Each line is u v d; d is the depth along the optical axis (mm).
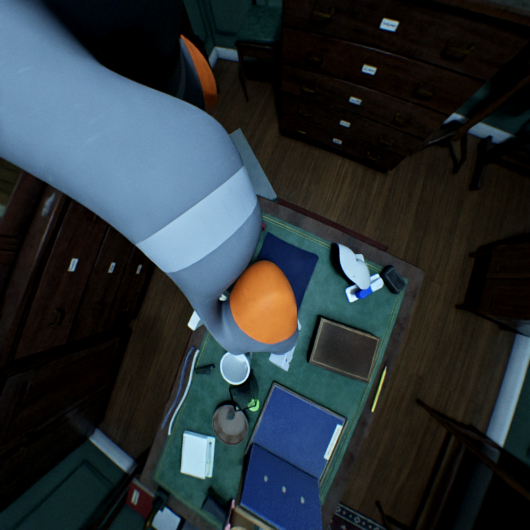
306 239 543
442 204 1187
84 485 1035
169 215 90
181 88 219
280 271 237
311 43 715
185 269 117
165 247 102
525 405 887
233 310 228
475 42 495
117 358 1281
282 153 1389
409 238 1197
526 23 411
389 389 1114
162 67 151
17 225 603
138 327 1402
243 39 1031
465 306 1038
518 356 985
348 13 579
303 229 548
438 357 1091
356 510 1054
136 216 87
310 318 518
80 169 70
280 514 367
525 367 940
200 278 123
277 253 536
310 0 590
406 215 1216
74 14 70
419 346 1116
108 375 1237
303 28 678
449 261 1143
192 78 253
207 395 533
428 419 1058
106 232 891
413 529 993
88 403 1120
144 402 1331
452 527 958
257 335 211
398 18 533
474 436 874
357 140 1075
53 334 773
